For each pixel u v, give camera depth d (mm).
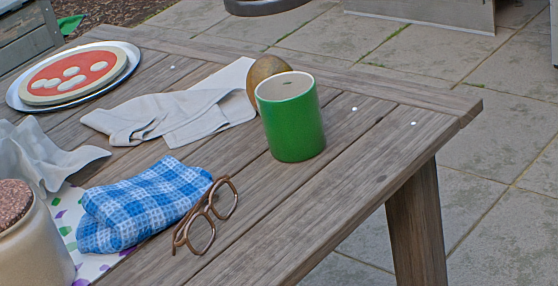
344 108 1098
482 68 2642
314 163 1001
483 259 1882
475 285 1817
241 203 963
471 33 2876
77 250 952
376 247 2002
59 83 1350
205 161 1061
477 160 2216
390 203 1111
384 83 1134
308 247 868
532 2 3000
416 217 1091
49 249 851
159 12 3750
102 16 3894
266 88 1010
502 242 1916
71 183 1091
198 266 881
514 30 2830
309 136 988
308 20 3276
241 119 1132
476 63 2679
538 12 2923
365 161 981
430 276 1169
